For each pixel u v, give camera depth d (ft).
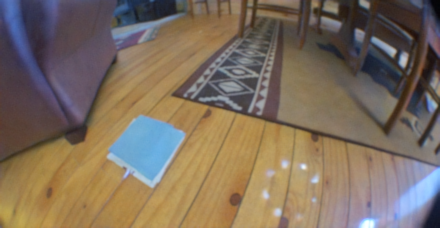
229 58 2.282
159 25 5.634
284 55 2.319
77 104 1.103
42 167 0.925
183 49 2.833
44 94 0.729
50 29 0.544
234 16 5.773
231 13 6.616
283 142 1.121
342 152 0.936
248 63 2.117
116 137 1.283
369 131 0.983
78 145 1.207
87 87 1.357
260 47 2.613
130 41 4.079
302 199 0.756
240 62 2.154
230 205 0.813
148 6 5.513
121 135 1.234
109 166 1.044
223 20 5.041
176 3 6.750
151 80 2.019
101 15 1.569
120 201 0.826
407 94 0.531
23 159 0.926
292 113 1.315
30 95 0.618
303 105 1.381
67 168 0.982
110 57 2.296
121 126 1.391
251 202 0.812
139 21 6.695
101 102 1.754
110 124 1.423
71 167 0.997
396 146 0.713
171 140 1.205
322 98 1.437
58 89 0.858
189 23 5.056
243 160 1.049
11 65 0.354
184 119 1.407
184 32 3.965
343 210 0.591
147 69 2.314
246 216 0.747
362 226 0.418
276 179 0.903
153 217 0.761
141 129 1.292
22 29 0.334
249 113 1.355
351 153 0.902
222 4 6.575
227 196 0.861
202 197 0.867
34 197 0.605
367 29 1.194
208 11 6.629
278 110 1.362
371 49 3.421
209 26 4.310
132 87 1.939
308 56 2.308
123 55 3.137
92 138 1.280
